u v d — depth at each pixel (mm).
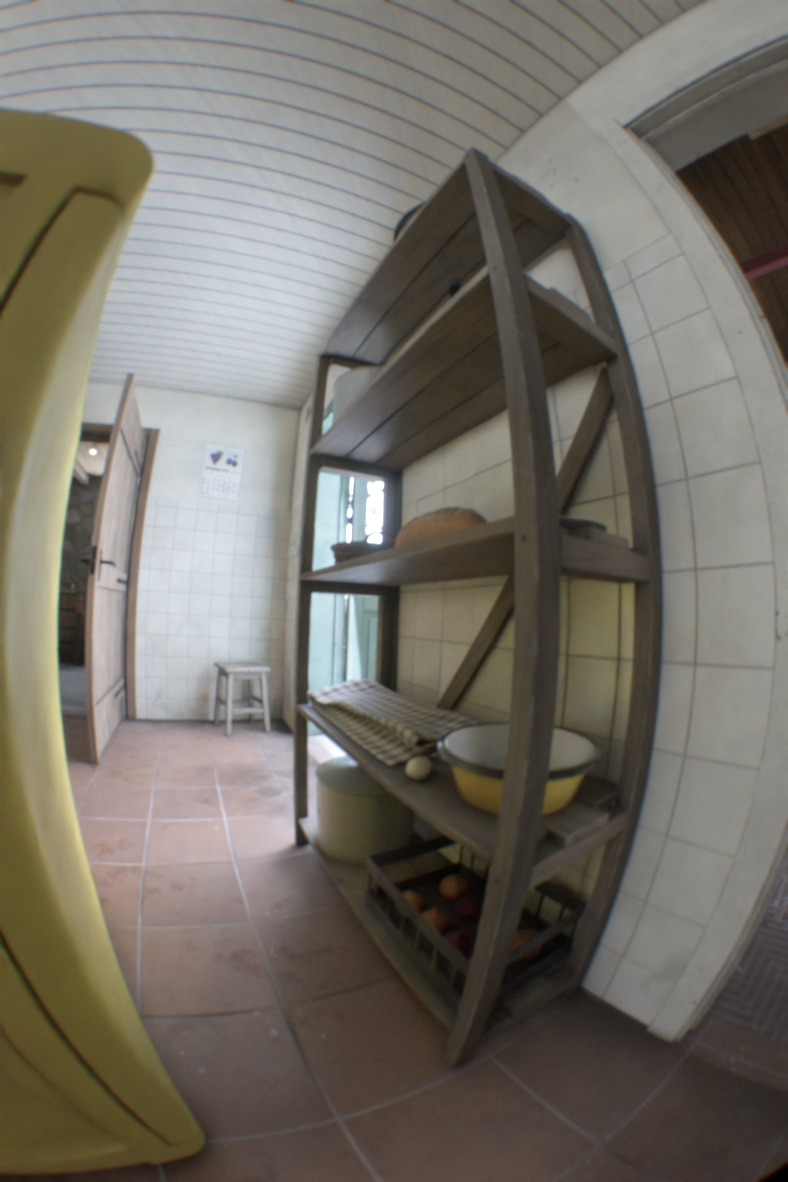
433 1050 368
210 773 1688
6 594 173
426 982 483
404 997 519
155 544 2514
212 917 727
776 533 364
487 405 890
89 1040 112
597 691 653
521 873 372
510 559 642
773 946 320
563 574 484
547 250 729
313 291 1714
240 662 2638
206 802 1387
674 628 526
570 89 475
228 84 521
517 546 422
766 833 298
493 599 937
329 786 963
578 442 693
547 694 393
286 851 1115
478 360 710
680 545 524
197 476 2669
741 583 423
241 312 1842
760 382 359
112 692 1951
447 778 655
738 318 366
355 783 971
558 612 407
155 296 1594
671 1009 277
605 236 580
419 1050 370
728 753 402
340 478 2689
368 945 694
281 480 2957
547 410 429
